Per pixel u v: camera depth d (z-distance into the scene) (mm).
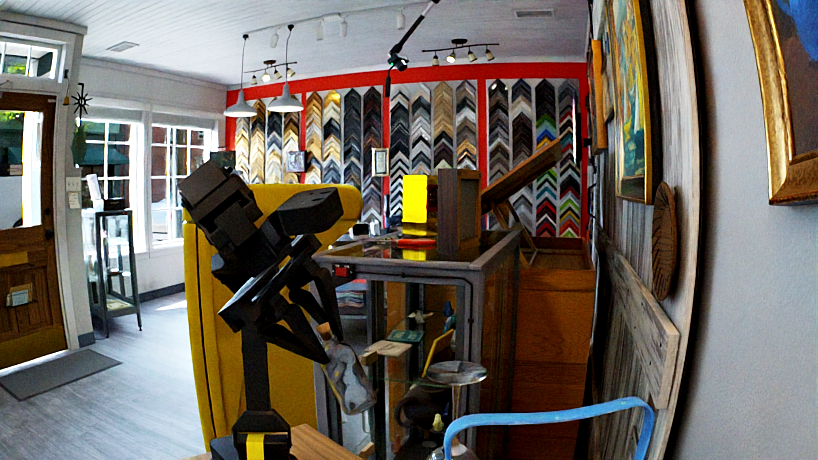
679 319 718
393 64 2502
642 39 891
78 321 3314
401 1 3503
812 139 300
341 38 4481
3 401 2079
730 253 585
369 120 5674
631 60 1146
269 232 434
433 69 5404
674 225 699
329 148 5880
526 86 5055
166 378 2963
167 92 5250
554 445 1850
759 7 360
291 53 4941
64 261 3175
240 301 403
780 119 360
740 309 525
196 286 1674
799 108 320
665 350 705
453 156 5418
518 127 5130
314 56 5126
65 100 2995
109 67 4284
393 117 5579
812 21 259
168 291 5454
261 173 6236
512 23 3955
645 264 1111
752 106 476
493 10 3648
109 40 3616
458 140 5360
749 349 474
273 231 432
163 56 4472
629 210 1464
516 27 4067
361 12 3712
